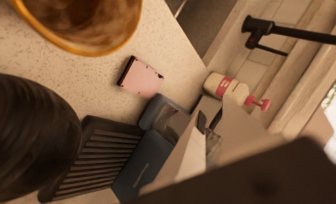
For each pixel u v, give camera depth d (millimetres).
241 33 510
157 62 298
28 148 99
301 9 501
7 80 104
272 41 521
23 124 97
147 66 268
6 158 91
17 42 150
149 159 310
